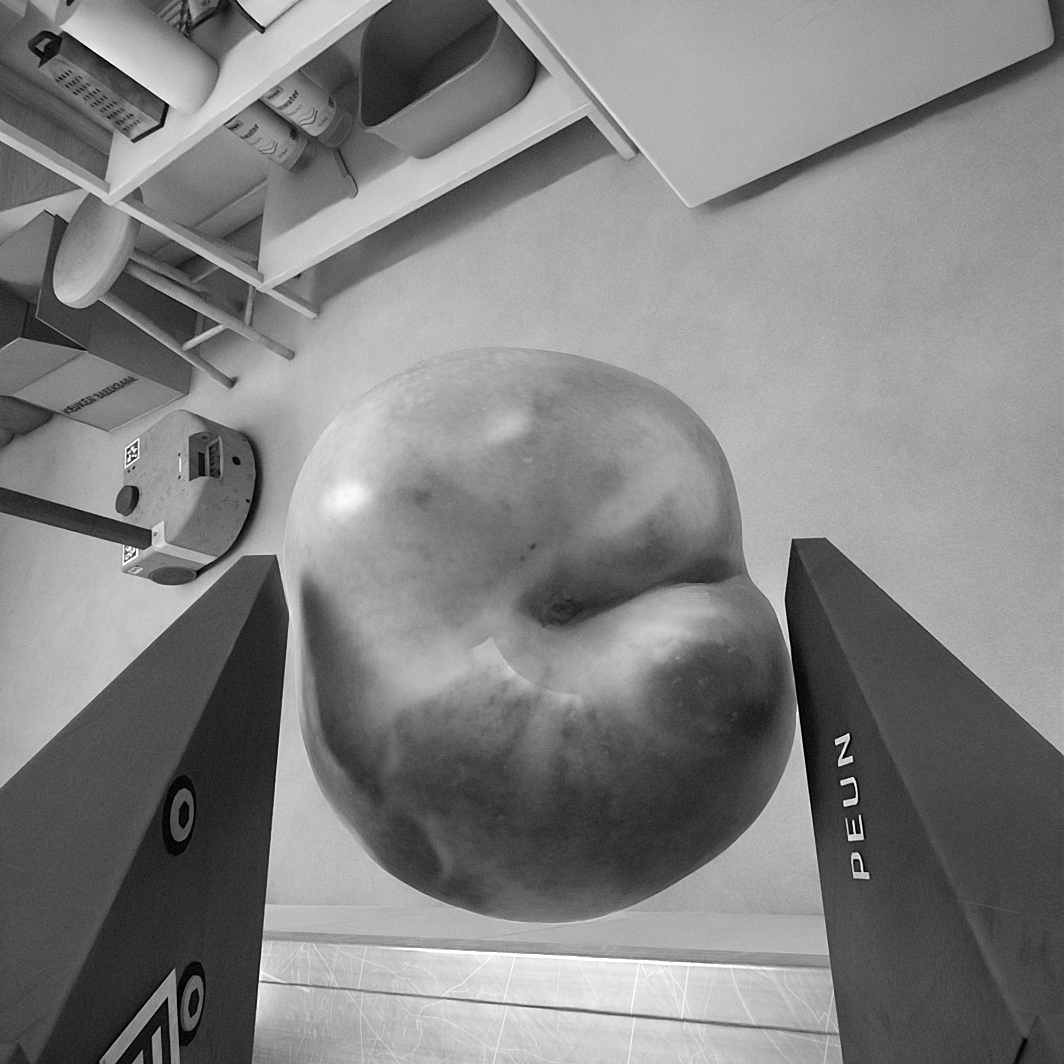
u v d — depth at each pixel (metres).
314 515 0.131
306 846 1.675
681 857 0.128
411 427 0.126
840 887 0.114
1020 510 1.108
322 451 0.135
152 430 2.106
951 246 1.250
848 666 0.108
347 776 0.125
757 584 1.286
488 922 1.016
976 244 1.229
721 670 0.121
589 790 0.118
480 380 0.130
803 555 0.128
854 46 1.185
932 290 1.249
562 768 0.117
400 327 1.922
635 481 0.129
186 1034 0.096
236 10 1.593
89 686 2.275
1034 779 0.091
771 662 0.129
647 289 1.550
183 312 2.415
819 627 0.119
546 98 1.593
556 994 0.313
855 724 0.106
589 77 1.223
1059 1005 0.071
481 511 0.121
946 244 1.255
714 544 0.135
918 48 1.191
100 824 0.090
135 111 1.617
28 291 2.418
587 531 0.128
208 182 2.298
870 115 1.299
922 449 1.198
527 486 0.123
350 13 1.354
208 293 2.233
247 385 2.215
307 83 1.847
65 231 1.975
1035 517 1.096
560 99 1.570
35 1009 0.073
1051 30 1.174
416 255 1.956
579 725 0.118
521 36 1.400
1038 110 1.228
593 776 0.117
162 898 0.092
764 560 1.289
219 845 0.107
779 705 0.129
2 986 0.075
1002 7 1.135
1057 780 0.091
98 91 1.582
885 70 1.224
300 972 0.386
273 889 1.696
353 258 2.093
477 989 0.332
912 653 0.109
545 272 1.708
